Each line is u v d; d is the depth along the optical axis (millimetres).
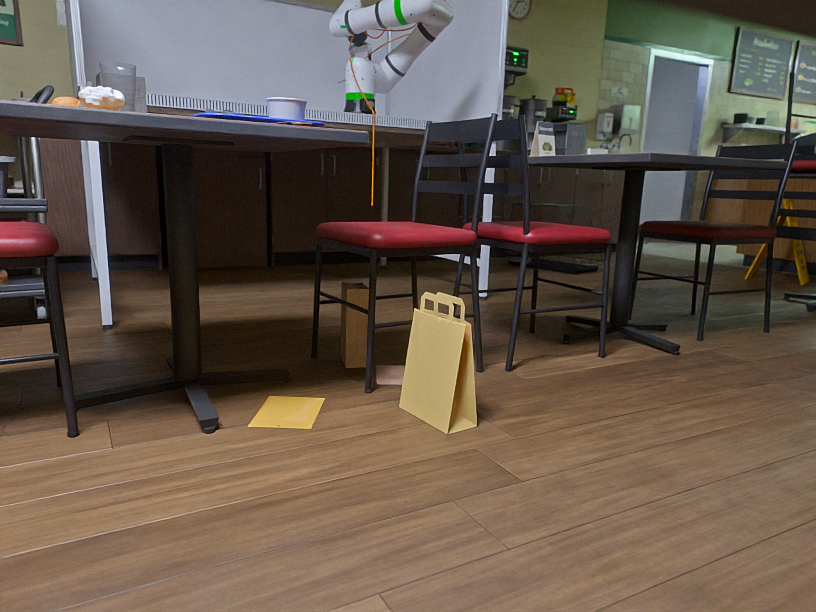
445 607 909
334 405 1695
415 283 2286
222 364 2031
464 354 1537
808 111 8133
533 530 1117
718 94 7207
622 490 1277
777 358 2341
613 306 2545
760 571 1027
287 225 4217
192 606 895
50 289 1370
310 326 2588
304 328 2550
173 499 1183
